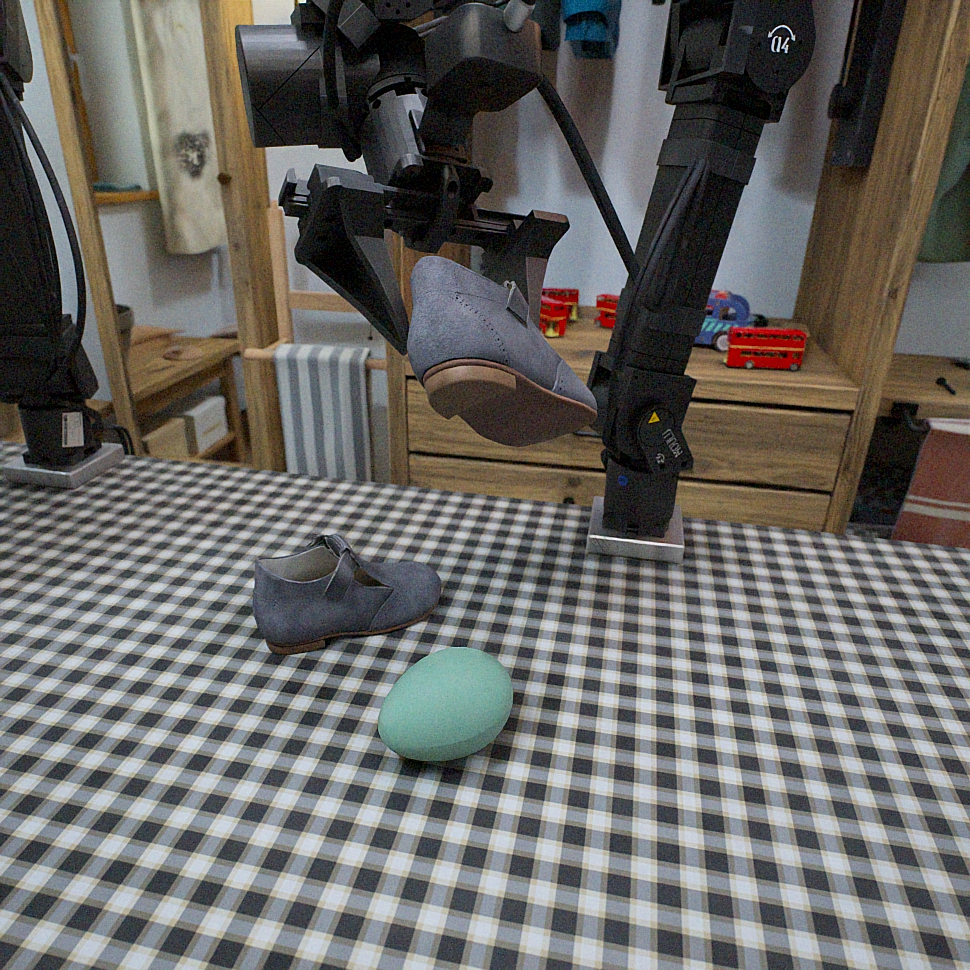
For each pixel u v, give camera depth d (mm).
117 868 338
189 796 377
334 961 302
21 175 580
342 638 503
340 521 660
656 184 530
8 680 454
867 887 338
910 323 1587
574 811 375
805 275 1543
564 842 358
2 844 347
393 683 462
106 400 2009
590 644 503
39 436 699
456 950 307
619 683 467
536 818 370
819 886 338
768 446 1198
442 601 547
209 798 376
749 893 334
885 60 1116
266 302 1773
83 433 722
